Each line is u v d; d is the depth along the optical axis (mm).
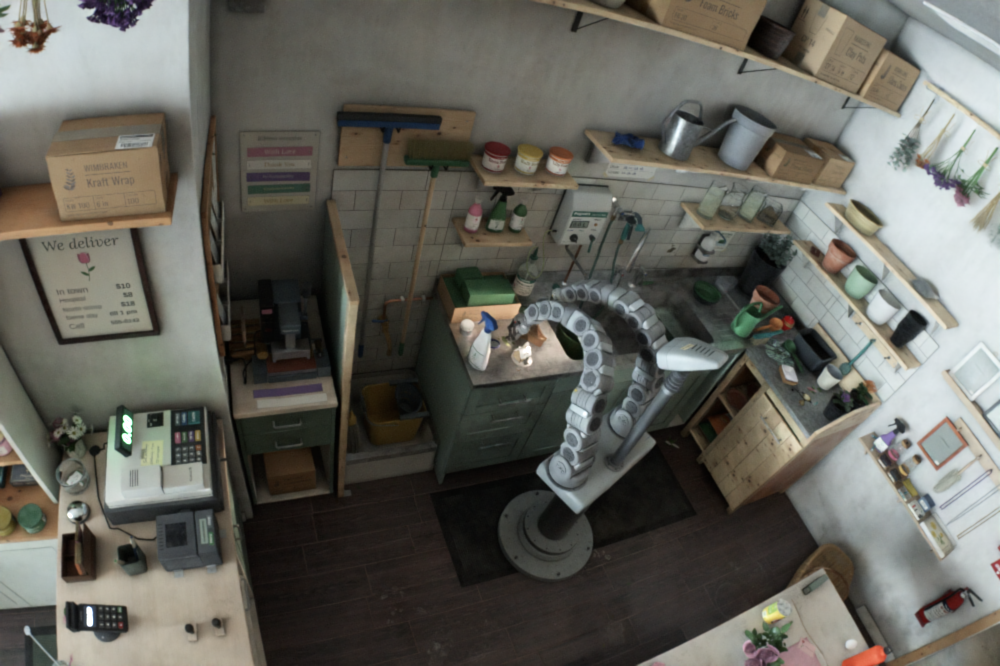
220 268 1532
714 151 2691
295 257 2343
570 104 2262
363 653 2309
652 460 3571
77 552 1318
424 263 2650
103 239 1241
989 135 2170
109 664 1250
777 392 2991
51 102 943
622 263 3198
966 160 2315
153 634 1360
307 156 2001
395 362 3129
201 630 1422
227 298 1779
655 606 2858
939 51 2311
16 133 946
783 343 3245
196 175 1271
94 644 1270
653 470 3515
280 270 2362
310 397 2143
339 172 2109
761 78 2479
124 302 1409
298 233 2257
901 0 1883
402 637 2414
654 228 3064
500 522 2931
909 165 2630
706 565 3117
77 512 1475
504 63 2011
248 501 2461
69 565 1389
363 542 2691
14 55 828
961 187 2216
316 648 2261
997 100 2087
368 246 2446
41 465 1509
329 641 2302
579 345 2816
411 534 2797
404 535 2782
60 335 1374
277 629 2264
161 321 1526
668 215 3025
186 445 1669
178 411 1741
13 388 1362
